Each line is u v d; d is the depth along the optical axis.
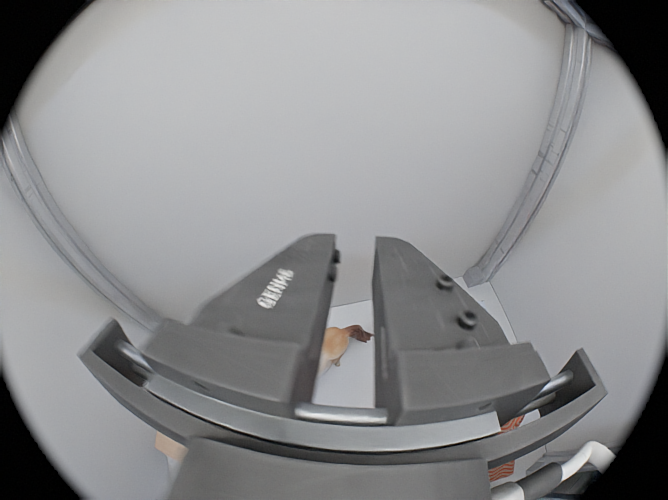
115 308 0.295
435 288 0.068
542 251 0.316
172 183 0.206
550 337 0.288
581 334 0.204
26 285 0.084
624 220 0.109
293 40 0.129
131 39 0.069
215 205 0.244
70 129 0.094
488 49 0.130
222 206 0.248
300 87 0.166
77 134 0.105
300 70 0.153
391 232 0.342
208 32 0.101
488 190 0.305
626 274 0.110
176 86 0.130
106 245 0.233
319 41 0.133
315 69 0.154
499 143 0.235
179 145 0.177
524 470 0.179
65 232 0.168
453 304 0.060
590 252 0.192
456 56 0.144
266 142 0.202
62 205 0.150
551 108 0.177
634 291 0.089
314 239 0.102
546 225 0.296
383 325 0.060
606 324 0.145
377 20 0.119
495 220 0.371
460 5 0.092
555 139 0.202
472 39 0.124
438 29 0.122
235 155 0.205
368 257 0.380
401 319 0.056
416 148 0.235
